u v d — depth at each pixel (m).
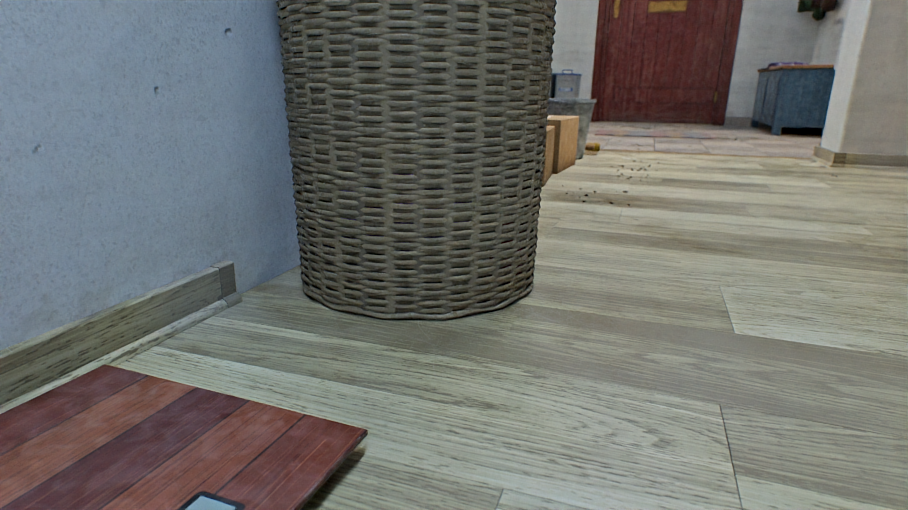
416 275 0.726
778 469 0.467
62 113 0.560
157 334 0.673
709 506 0.424
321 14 0.663
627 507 0.421
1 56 0.505
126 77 0.622
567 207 1.467
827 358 0.661
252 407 0.500
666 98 4.905
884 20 2.141
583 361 0.643
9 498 0.391
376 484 0.440
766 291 0.876
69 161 0.571
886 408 0.560
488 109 0.684
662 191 1.715
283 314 0.762
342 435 0.462
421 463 0.465
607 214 1.392
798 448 0.494
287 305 0.793
